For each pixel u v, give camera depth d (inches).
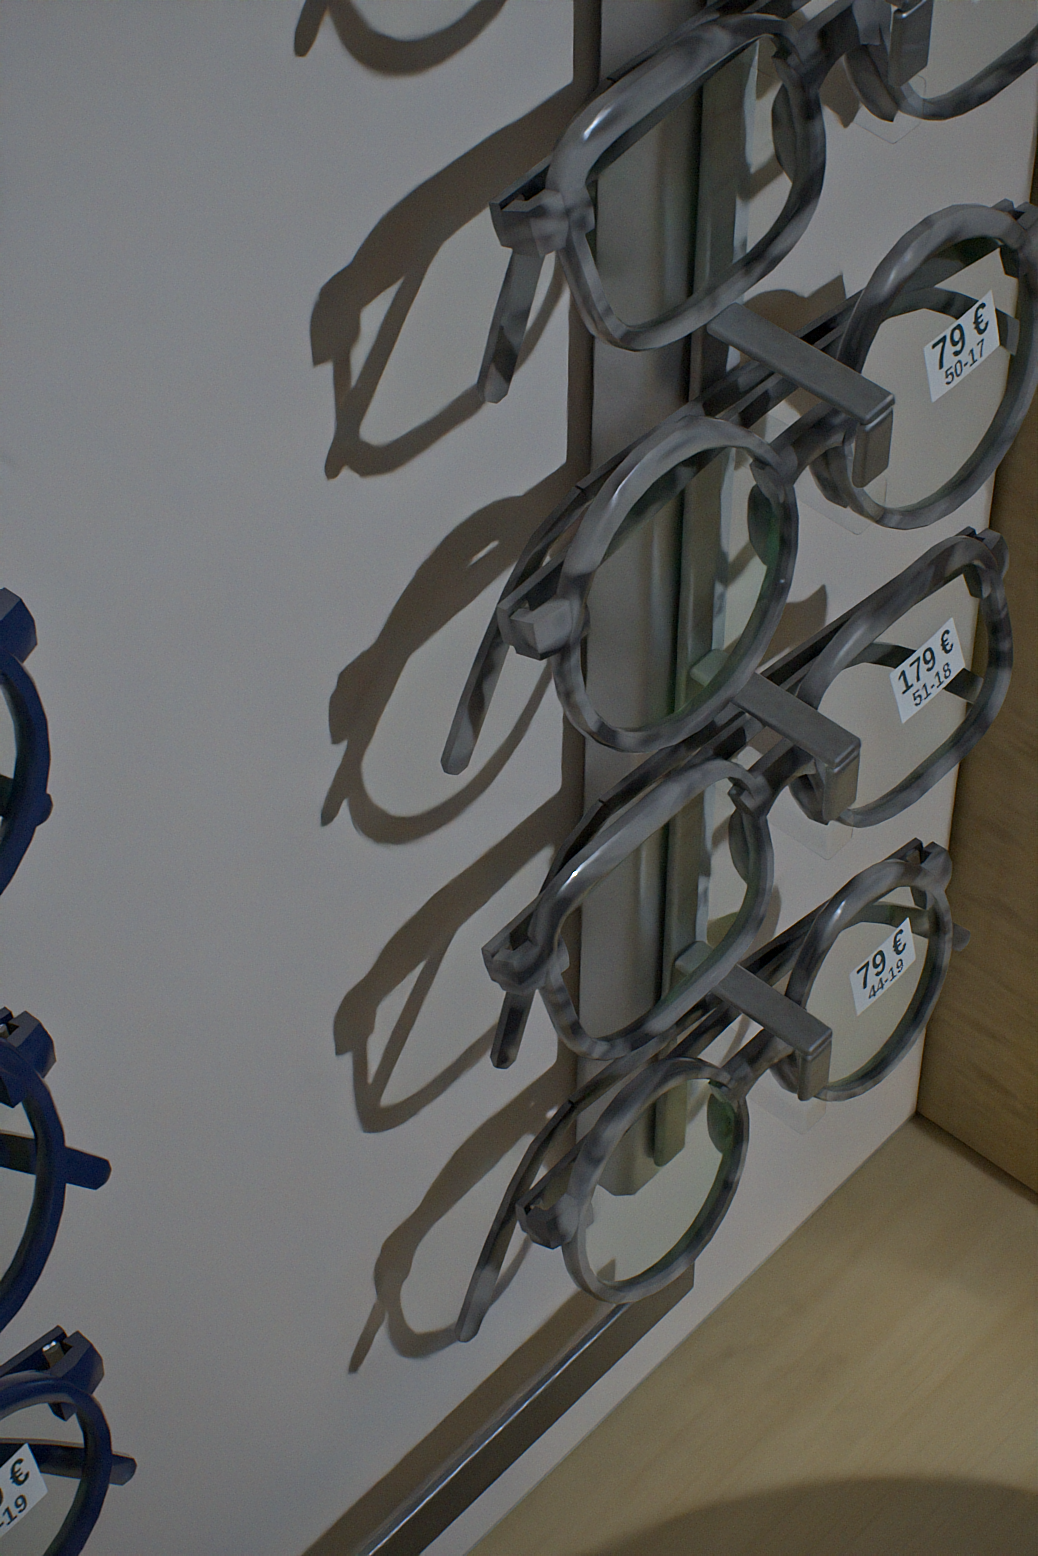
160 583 24.07
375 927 28.47
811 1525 36.36
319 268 23.67
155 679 24.58
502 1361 34.35
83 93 21.12
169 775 25.27
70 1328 28.01
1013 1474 36.73
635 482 24.75
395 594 26.30
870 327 26.05
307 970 28.02
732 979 30.52
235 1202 28.97
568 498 25.78
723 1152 31.10
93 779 24.61
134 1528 30.44
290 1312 30.62
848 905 30.96
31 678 20.45
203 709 25.19
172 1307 29.05
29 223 21.33
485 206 24.73
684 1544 36.23
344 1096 29.46
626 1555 36.15
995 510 33.21
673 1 23.92
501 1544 36.22
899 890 35.88
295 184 23.04
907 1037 32.27
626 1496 36.55
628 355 26.12
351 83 22.96
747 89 25.03
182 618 24.46
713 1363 37.49
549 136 24.89
